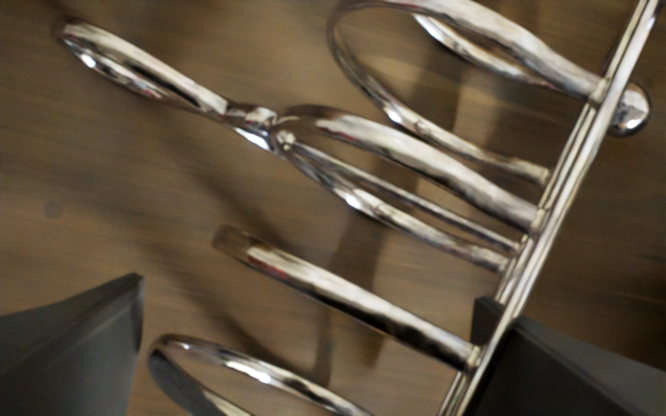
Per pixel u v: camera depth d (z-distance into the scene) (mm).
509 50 118
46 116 173
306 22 187
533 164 184
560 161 182
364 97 191
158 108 179
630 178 209
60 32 149
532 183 185
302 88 187
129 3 177
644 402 84
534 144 202
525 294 116
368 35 191
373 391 192
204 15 182
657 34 211
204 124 182
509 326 115
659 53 211
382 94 184
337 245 189
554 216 117
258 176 185
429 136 193
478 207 118
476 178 117
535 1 202
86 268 175
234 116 152
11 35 171
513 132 201
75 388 99
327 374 189
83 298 110
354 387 190
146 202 178
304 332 187
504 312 116
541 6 203
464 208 197
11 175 171
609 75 152
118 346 118
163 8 179
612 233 208
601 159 207
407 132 194
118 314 117
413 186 194
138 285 129
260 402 185
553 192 149
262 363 180
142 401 178
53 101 173
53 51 173
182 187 180
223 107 156
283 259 115
